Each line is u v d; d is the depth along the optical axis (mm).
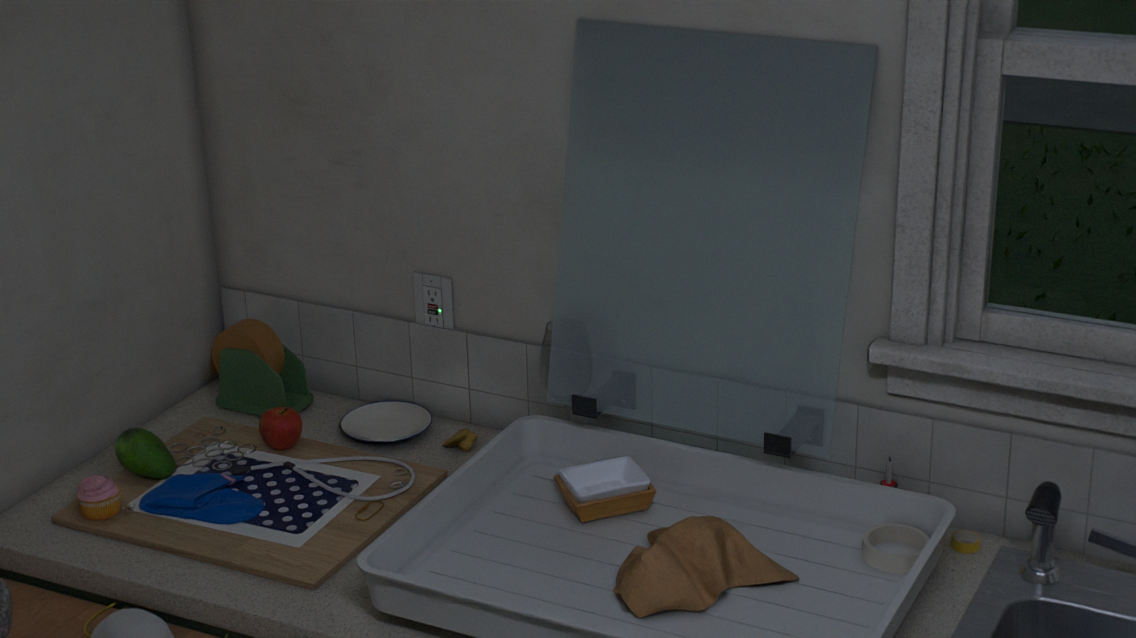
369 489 2678
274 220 2947
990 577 2425
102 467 2796
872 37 2359
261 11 2804
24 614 2509
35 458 2721
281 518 2597
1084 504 2453
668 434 2727
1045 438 2453
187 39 2884
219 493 2662
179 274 2957
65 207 2692
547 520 2548
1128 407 2371
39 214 2646
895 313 2474
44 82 2614
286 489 2677
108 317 2816
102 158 2747
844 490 2498
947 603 2372
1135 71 2256
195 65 2904
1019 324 2446
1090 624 2359
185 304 2983
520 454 2700
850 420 2572
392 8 2689
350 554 2511
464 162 2730
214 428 2883
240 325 2932
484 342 2826
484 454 2602
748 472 2561
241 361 2923
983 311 2464
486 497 2612
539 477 2668
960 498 2536
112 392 2854
